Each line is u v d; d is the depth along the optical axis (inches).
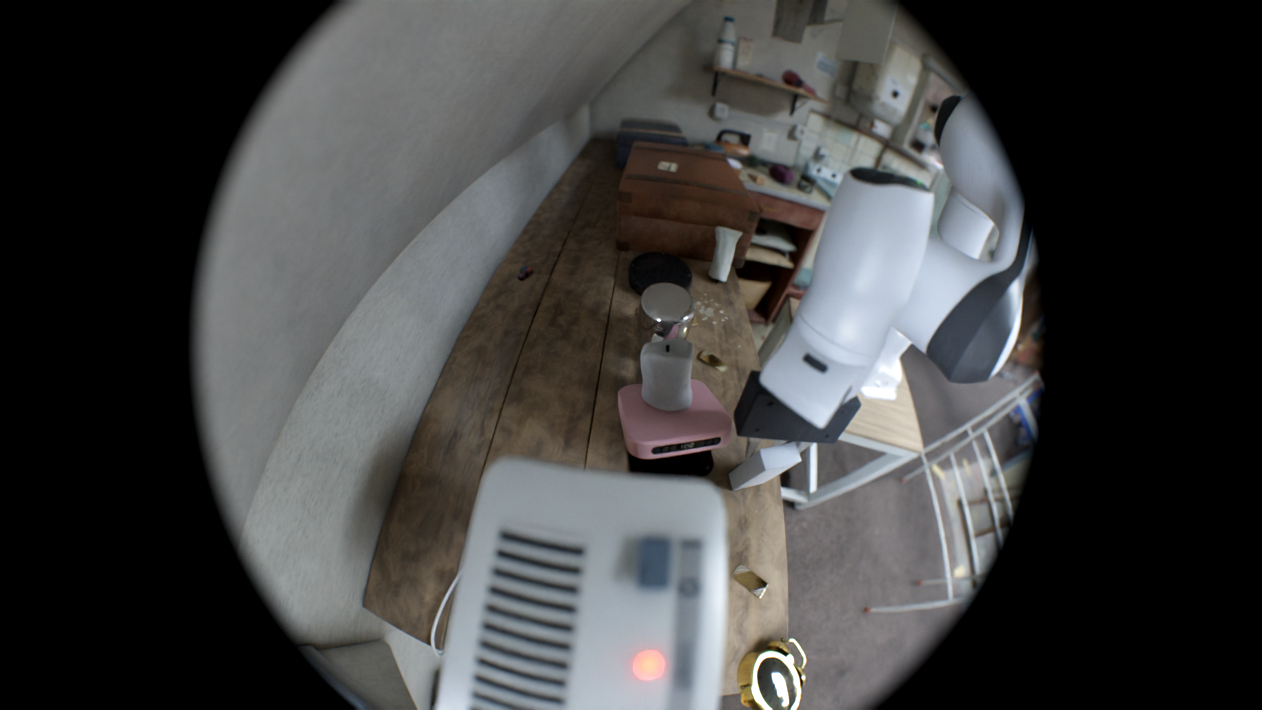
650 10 19.44
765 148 52.38
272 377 4.91
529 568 3.79
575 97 30.94
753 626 9.36
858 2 6.74
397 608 8.70
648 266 23.74
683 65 42.30
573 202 33.87
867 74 29.01
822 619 27.87
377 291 11.56
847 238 5.96
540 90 16.07
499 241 25.00
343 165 4.47
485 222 21.83
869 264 5.58
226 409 2.85
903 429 20.61
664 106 49.63
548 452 15.10
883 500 38.96
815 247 50.50
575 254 26.52
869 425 21.23
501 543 3.99
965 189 5.77
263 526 4.40
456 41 4.92
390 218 9.21
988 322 3.64
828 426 9.72
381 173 6.51
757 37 34.64
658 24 31.17
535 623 3.26
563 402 17.07
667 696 2.55
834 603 29.12
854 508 39.09
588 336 20.32
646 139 37.93
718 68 35.46
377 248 9.55
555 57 12.83
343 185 4.96
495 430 15.72
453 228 17.54
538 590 3.57
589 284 23.81
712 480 14.30
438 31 3.99
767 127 48.67
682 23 35.62
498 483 4.72
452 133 9.55
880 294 5.65
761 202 43.58
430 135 7.93
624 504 4.60
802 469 45.04
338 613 6.60
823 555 34.79
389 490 12.49
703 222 23.53
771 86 41.66
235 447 3.30
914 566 28.93
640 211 23.68
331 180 4.35
